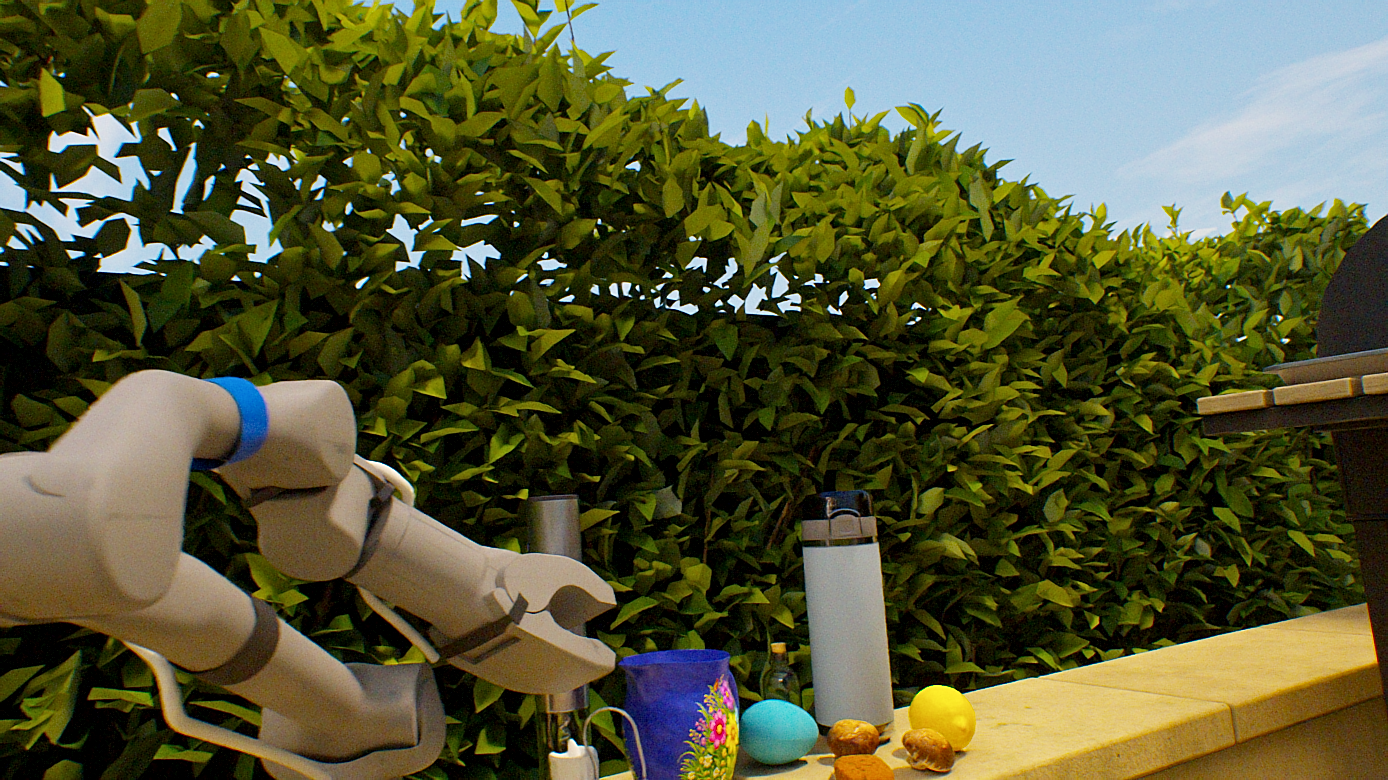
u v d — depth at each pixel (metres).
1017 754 0.883
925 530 1.453
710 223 1.242
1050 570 1.691
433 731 0.659
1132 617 1.694
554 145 1.152
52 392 0.957
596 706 1.103
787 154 1.562
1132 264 1.847
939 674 1.606
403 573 0.644
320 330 1.159
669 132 1.326
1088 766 0.891
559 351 1.234
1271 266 2.307
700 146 1.317
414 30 1.250
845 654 0.952
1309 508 1.912
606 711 1.093
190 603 0.440
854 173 1.527
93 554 0.344
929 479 1.461
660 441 1.306
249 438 0.503
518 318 1.140
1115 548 1.744
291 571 0.626
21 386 0.990
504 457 1.128
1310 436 2.218
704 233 1.294
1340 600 1.977
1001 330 1.496
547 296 1.196
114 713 0.954
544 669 0.704
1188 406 1.977
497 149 1.298
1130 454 1.753
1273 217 2.622
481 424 1.094
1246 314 2.169
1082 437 1.695
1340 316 1.042
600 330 1.238
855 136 1.680
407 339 1.110
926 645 1.471
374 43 1.169
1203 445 1.773
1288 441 2.076
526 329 1.133
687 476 1.336
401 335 1.092
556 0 1.491
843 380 1.412
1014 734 0.956
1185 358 1.844
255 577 0.959
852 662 0.950
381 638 1.031
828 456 1.426
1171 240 2.465
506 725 1.204
